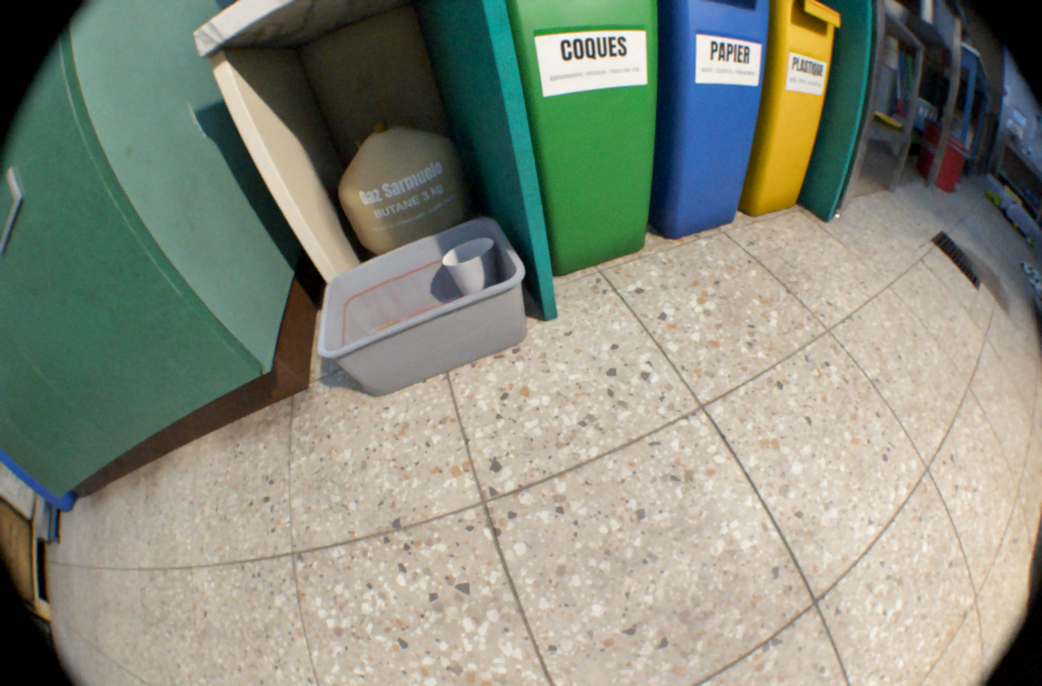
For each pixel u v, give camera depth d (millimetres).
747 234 516
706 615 220
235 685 173
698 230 523
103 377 207
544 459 343
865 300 387
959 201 573
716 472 301
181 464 396
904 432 255
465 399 403
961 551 122
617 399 372
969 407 221
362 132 606
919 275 393
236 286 321
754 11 232
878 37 181
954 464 195
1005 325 243
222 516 333
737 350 382
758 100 349
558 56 265
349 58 472
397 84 556
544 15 227
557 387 394
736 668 178
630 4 228
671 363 390
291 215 361
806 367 347
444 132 677
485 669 220
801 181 503
